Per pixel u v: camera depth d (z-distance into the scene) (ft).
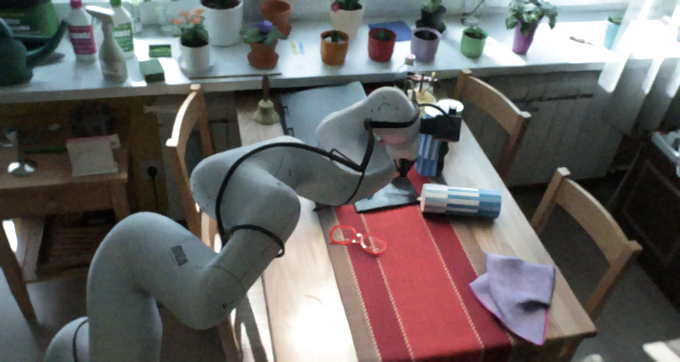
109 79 6.324
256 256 2.322
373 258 5.035
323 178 2.799
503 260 4.930
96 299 2.321
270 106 6.360
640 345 7.640
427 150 5.753
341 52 6.840
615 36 7.672
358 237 5.210
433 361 4.359
